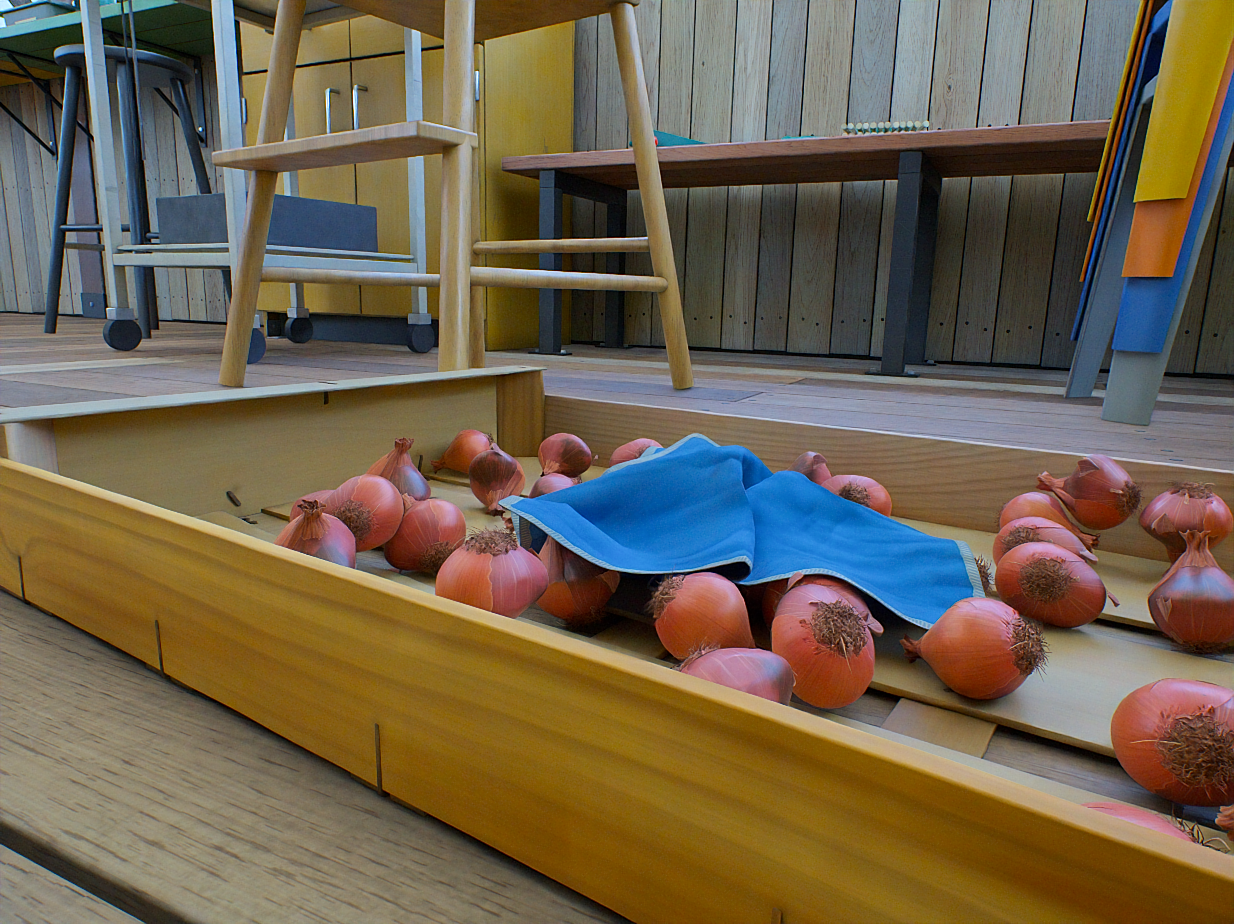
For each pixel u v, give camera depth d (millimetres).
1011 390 1391
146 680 302
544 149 2119
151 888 199
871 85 1910
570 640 190
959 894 141
